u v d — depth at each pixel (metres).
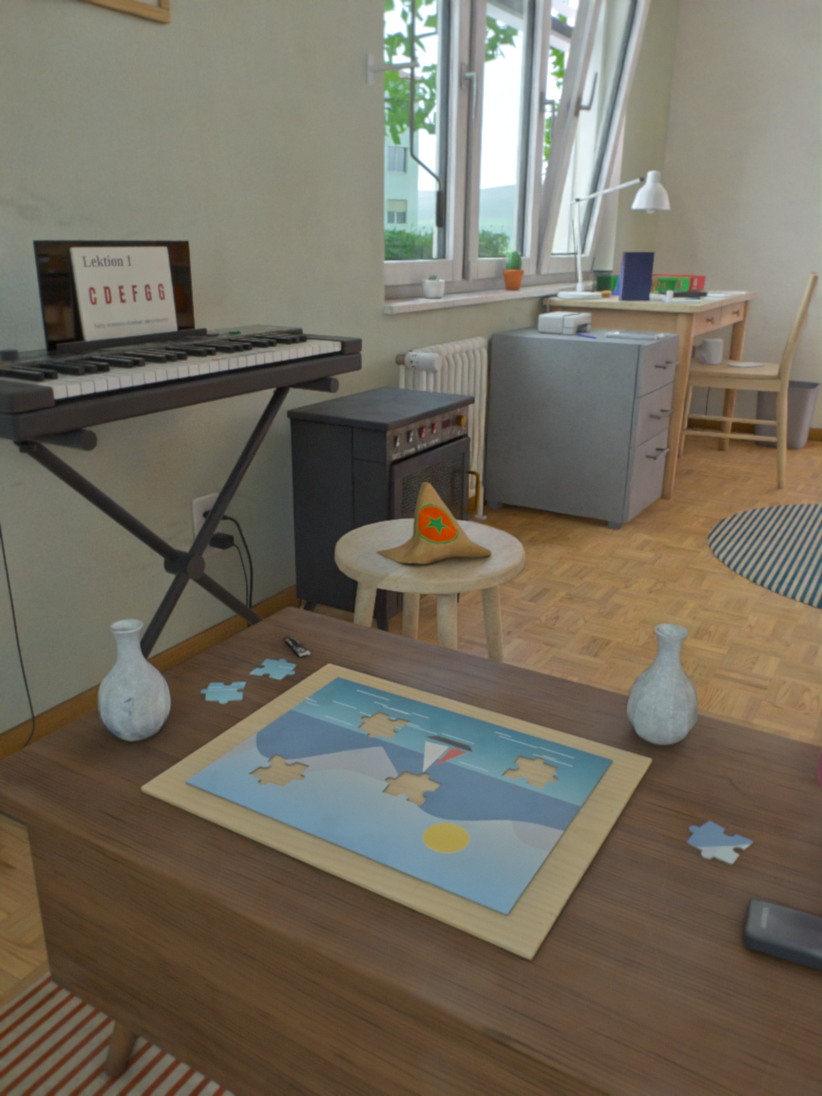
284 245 2.124
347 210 2.312
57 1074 1.066
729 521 3.194
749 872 0.778
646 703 0.951
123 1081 1.058
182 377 1.461
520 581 2.630
